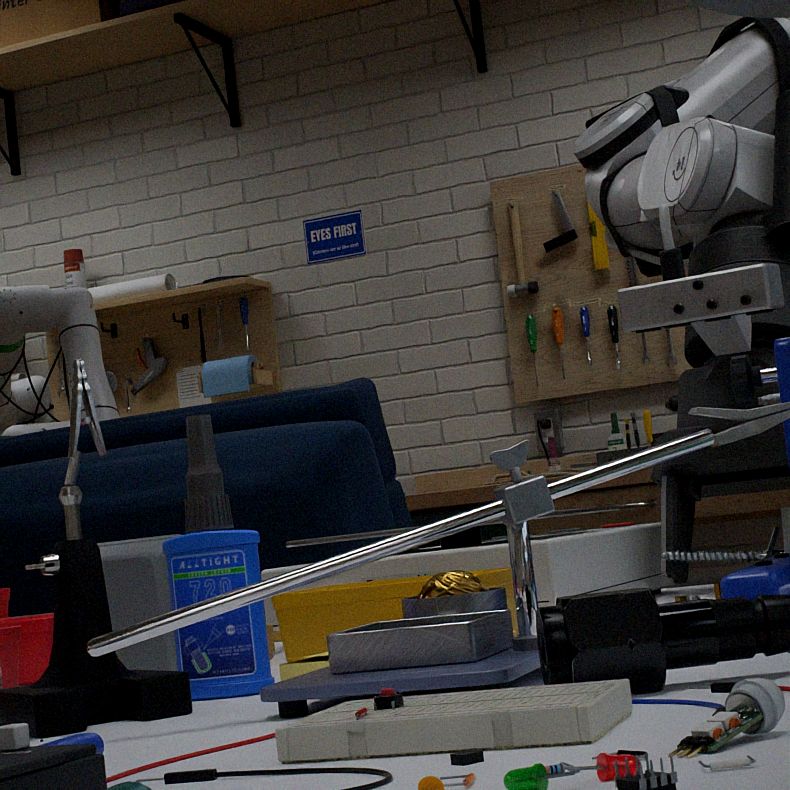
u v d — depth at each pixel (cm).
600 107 470.7
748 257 98.8
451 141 487.5
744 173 101.4
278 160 508.9
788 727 38.5
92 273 532.9
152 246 524.8
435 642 54.3
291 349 505.2
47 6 503.8
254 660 63.4
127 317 525.3
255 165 511.8
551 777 33.2
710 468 97.6
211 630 63.5
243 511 191.2
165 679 58.1
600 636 48.2
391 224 494.0
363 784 37.1
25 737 35.0
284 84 508.9
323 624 77.1
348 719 42.3
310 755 41.8
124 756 47.8
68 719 56.2
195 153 520.0
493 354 480.6
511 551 57.1
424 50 491.7
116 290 513.3
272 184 509.4
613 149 126.8
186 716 57.8
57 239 538.4
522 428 476.6
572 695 42.0
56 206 538.9
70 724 56.2
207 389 499.8
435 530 55.4
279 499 188.8
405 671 53.6
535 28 478.8
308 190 504.7
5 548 206.9
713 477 100.0
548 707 39.9
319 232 502.5
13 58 511.3
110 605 73.2
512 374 474.7
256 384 507.3
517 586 56.9
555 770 35.3
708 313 92.2
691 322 93.6
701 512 386.7
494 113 482.7
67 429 215.3
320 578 54.4
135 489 197.9
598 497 396.2
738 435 58.6
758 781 31.7
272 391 505.1
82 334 429.5
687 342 100.5
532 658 53.6
